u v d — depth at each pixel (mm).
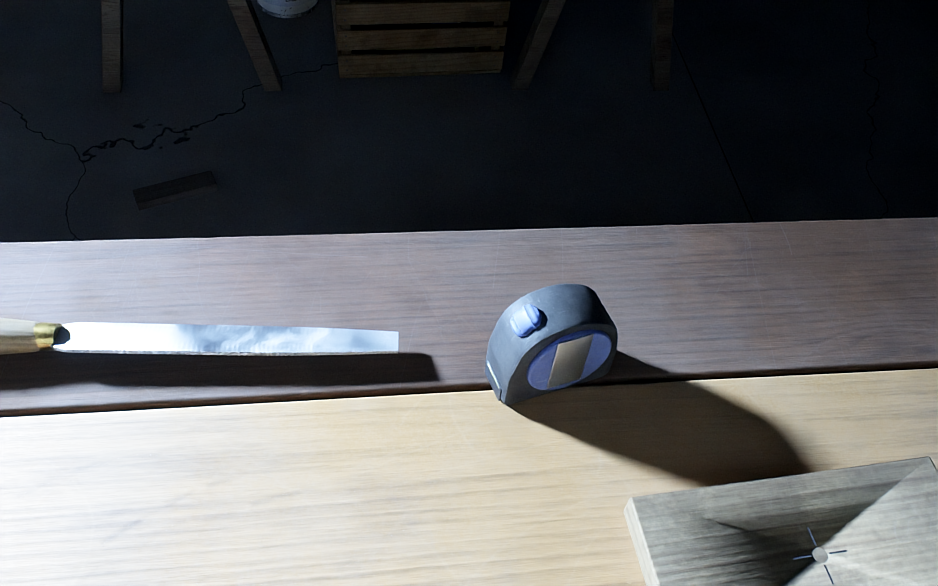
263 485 465
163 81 2016
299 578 435
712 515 456
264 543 445
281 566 438
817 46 2330
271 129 1942
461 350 532
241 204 1787
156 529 445
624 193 1903
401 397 507
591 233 606
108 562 433
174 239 571
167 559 436
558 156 1964
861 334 567
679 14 2377
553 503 472
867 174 2009
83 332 502
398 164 1903
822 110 2151
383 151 1926
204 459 472
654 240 607
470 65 2099
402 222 1792
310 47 2147
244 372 510
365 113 2004
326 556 443
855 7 2472
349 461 478
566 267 584
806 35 2360
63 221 1717
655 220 1856
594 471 487
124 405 491
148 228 1724
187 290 545
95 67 2028
